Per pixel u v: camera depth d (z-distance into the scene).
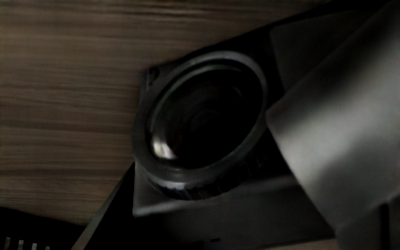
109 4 0.112
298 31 0.084
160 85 0.112
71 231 0.206
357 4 0.101
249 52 0.102
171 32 0.118
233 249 0.119
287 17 0.109
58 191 0.187
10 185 0.186
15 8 0.116
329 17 0.074
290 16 0.109
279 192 0.095
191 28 0.116
